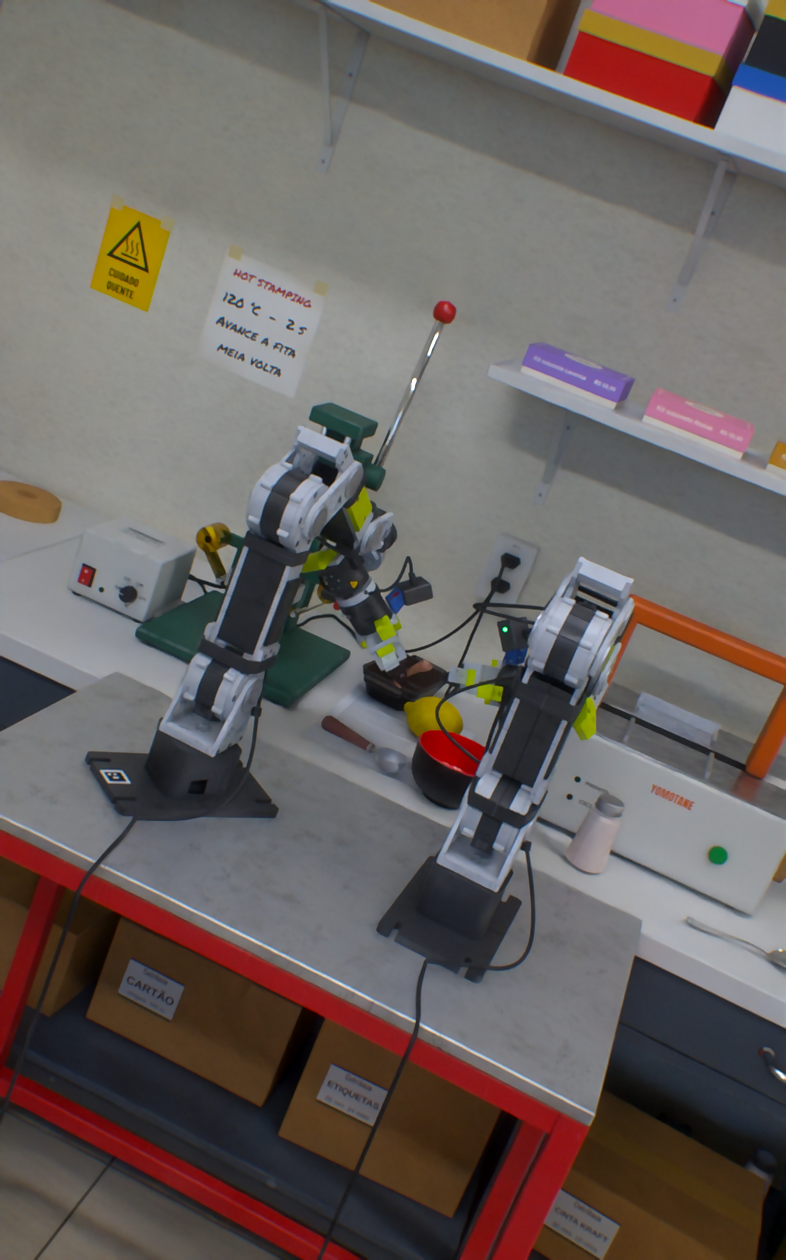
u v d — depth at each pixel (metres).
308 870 1.577
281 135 2.341
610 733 1.966
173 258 2.444
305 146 2.334
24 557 2.251
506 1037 1.412
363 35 2.264
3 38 2.433
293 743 1.952
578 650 1.416
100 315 2.508
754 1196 2.212
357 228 2.343
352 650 2.393
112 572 2.143
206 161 2.387
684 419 2.051
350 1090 2.128
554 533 2.377
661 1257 2.086
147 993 2.230
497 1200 1.889
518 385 2.063
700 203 2.188
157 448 2.541
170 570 2.164
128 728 1.747
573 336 2.289
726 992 1.789
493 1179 1.986
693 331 2.236
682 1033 1.855
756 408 2.238
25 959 2.016
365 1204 2.112
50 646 1.967
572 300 2.275
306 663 2.188
